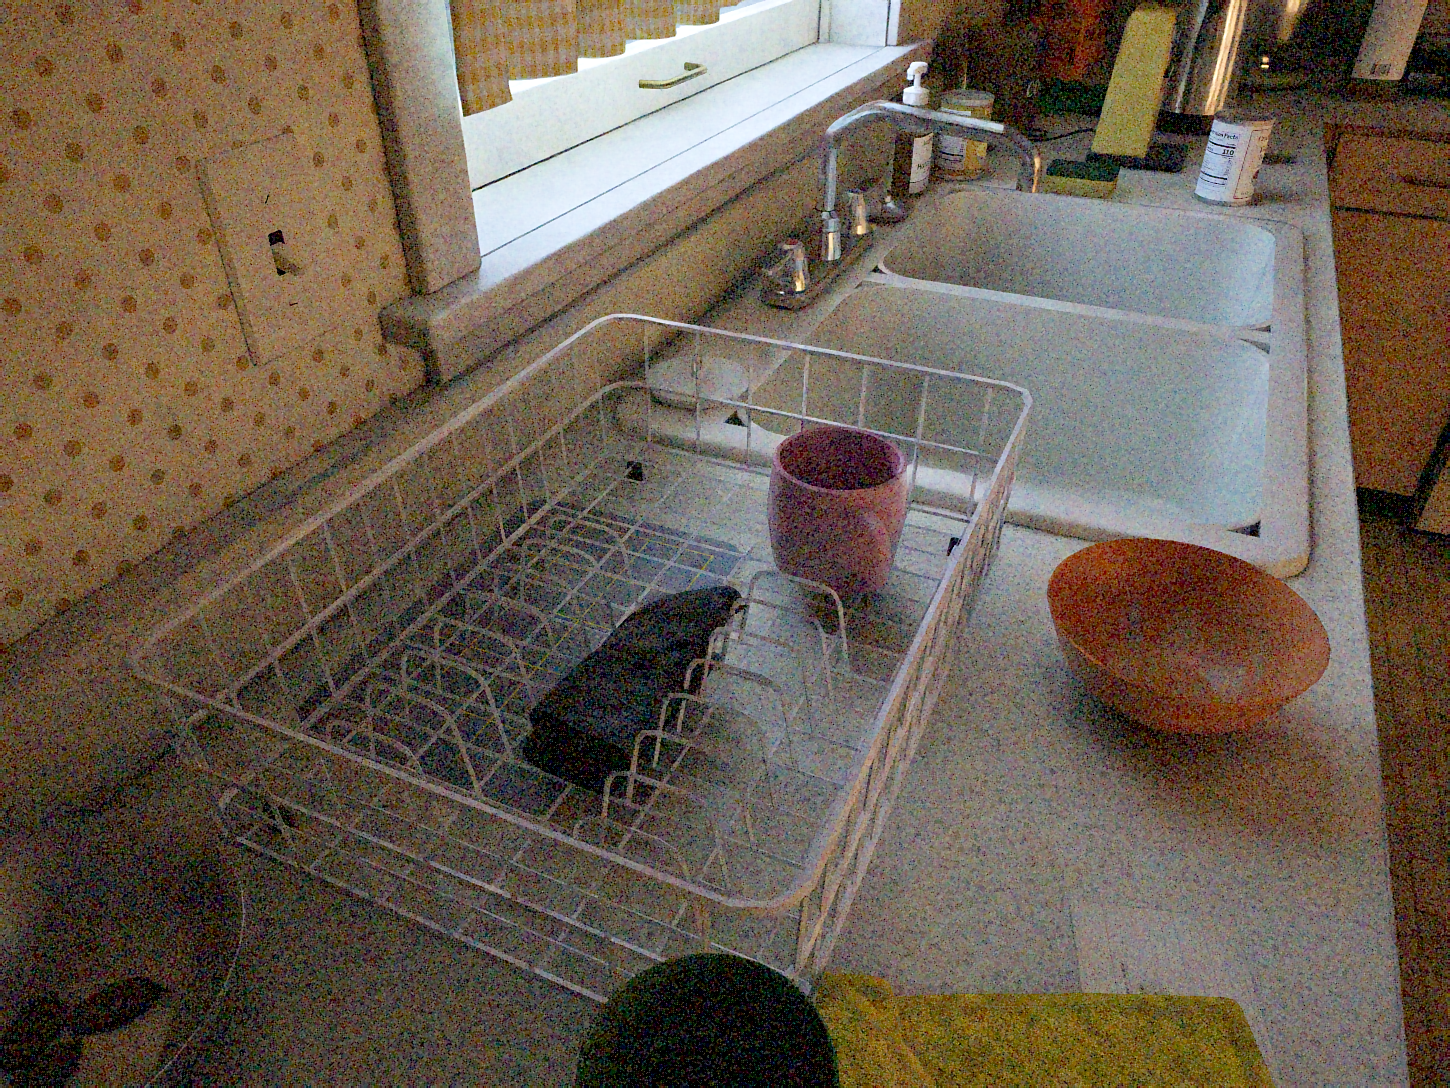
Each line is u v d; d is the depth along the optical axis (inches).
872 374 46.20
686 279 40.38
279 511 23.73
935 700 22.92
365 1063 16.80
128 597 20.52
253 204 21.76
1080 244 55.21
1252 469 33.75
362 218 24.96
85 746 20.50
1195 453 42.18
